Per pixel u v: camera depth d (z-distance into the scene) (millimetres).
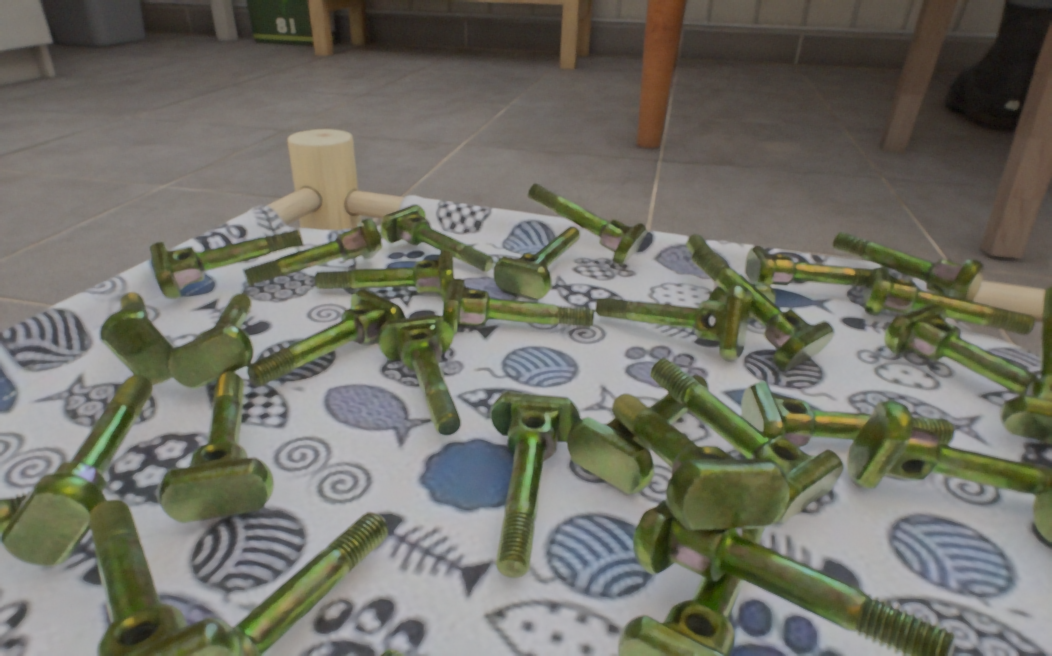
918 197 845
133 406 222
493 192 837
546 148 1018
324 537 206
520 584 192
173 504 196
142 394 229
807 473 205
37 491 172
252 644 154
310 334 307
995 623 181
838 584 154
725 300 315
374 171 905
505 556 186
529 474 210
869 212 795
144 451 236
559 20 1842
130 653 129
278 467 231
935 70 1685
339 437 245
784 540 207
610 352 302
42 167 898
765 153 1012
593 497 223
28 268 628
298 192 435
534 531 198
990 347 305
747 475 165
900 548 204
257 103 1260
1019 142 651
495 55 1827
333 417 256
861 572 196
